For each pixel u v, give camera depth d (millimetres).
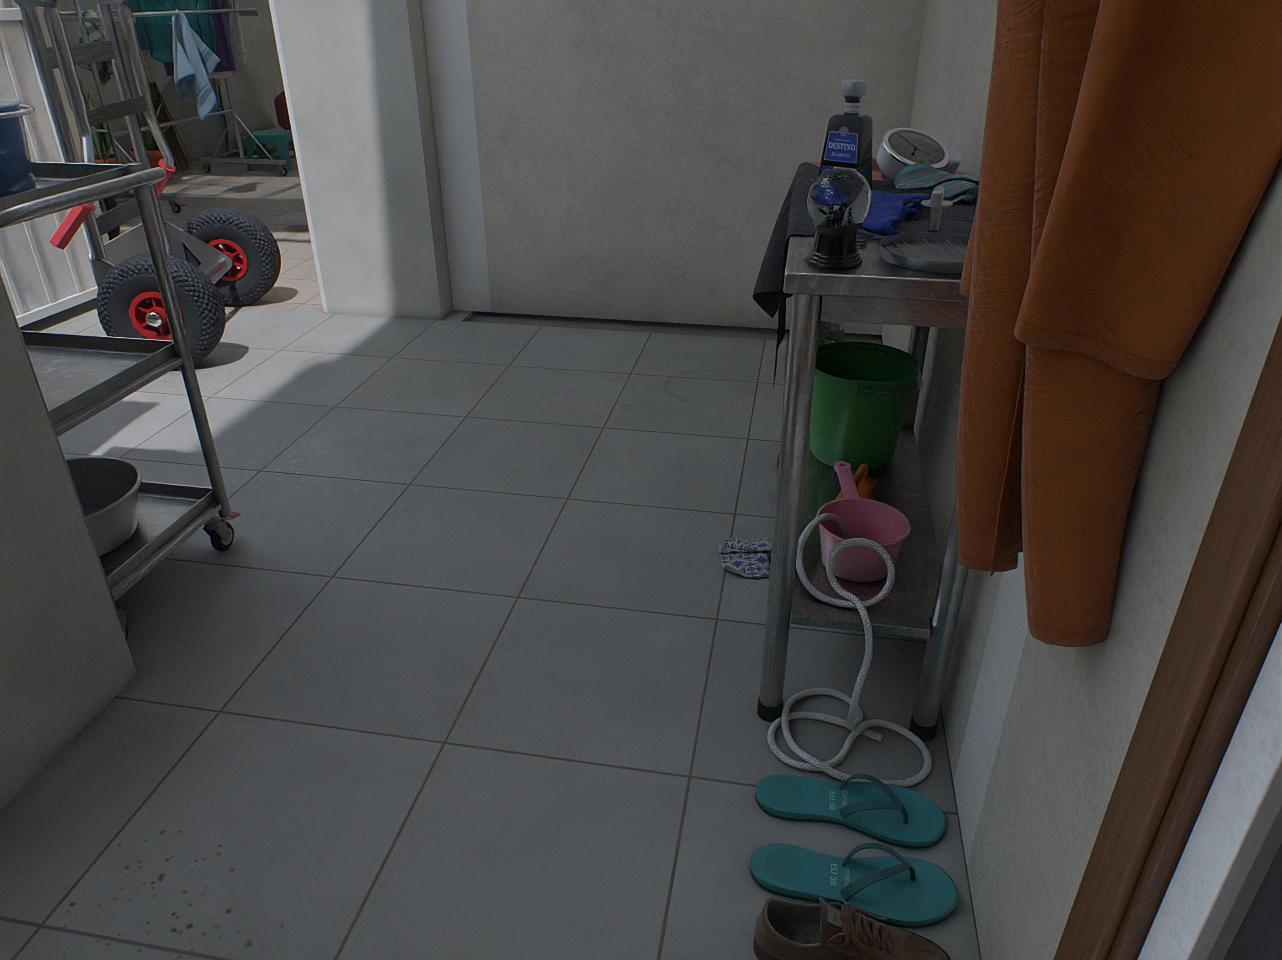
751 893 1210
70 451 2366
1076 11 635
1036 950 921
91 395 1538
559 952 1137
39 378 1653
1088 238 662
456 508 2105
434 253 3177
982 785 1199
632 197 3078
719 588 1823
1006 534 871
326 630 1706
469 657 1637
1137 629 736
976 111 1673
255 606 1773
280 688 1565
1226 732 600
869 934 1080
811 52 2770
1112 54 601
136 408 2607
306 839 1288
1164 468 711
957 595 1316
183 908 1192
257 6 6892
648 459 2321
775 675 1446
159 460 2321
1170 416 708
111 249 2921
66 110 3268
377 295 3294
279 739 1459
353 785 1375
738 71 2832
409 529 2023
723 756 1425
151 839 1288
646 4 2790
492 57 2945
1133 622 746
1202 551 612
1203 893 615
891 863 1236
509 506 2112
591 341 3094
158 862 1254
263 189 5429
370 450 2369
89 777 1390
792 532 1317
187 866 1249
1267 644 563
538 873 1238
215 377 2814
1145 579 729
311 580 1850
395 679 1585
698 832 1297
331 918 1179
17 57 3001
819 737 1461
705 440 2418
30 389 1322
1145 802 668
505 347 3044
